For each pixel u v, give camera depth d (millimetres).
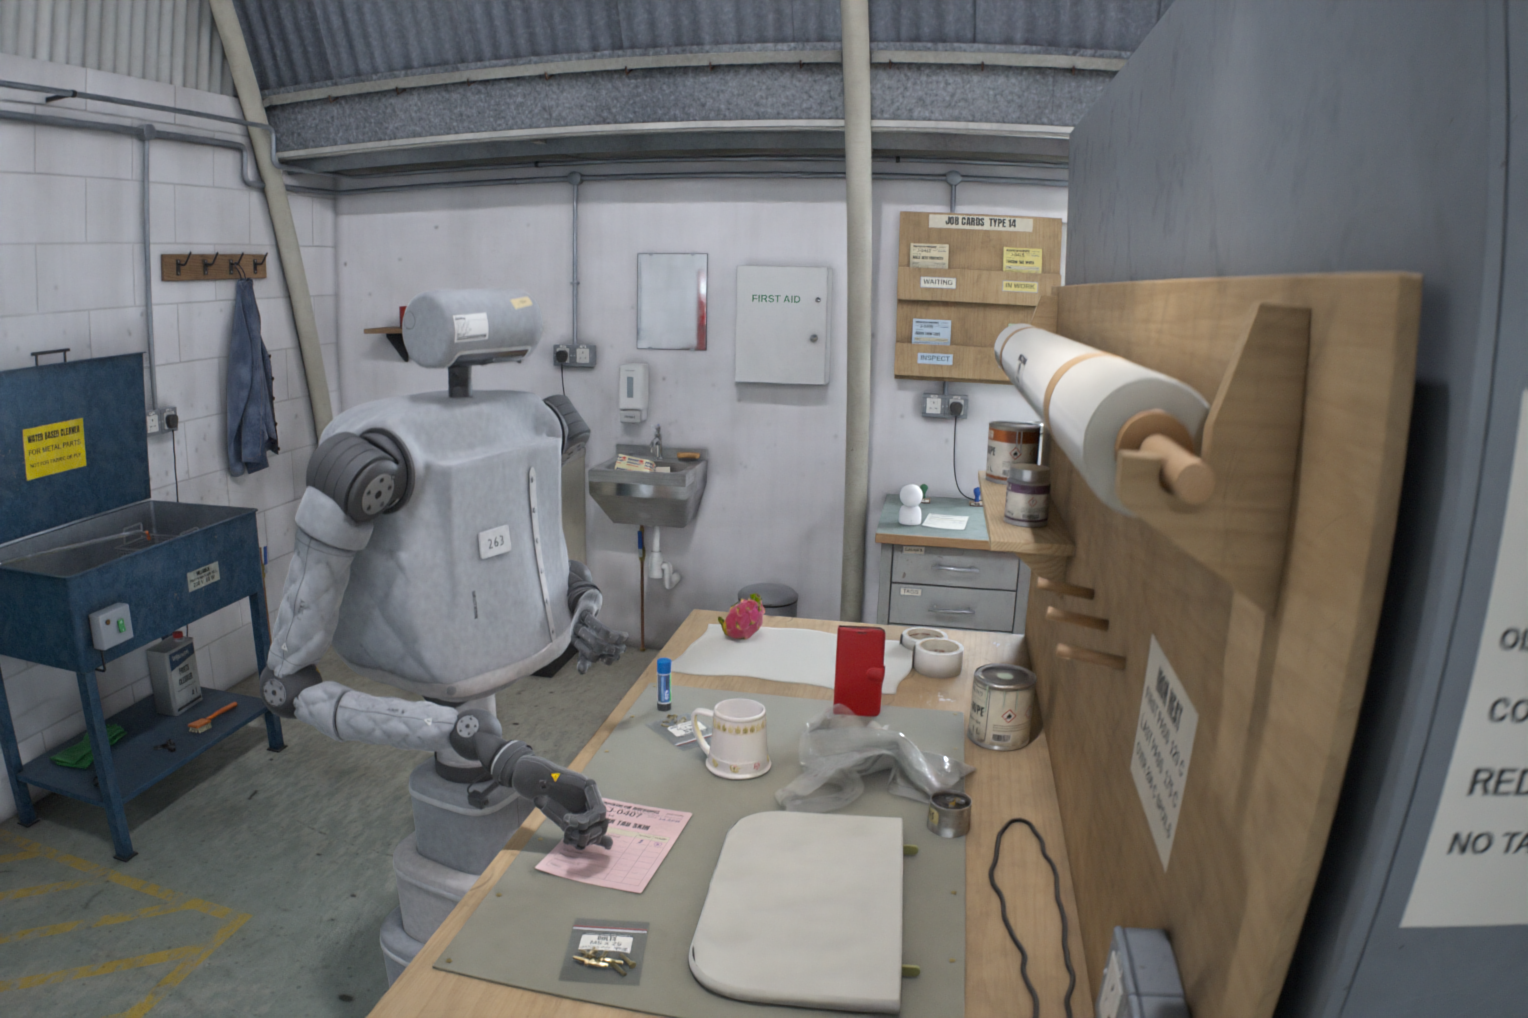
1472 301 384
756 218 3866
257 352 3610
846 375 3930
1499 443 389
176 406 3368
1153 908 784
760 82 3225
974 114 3138
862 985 986
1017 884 1207
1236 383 552
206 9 3328
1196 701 739
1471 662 413
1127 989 660
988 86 3067
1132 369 718
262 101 3494
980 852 1286
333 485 1247
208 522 3146
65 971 1985
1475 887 434
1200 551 579
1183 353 854
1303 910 490
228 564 2954
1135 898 855
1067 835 1289
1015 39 2958
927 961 1053
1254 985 516
